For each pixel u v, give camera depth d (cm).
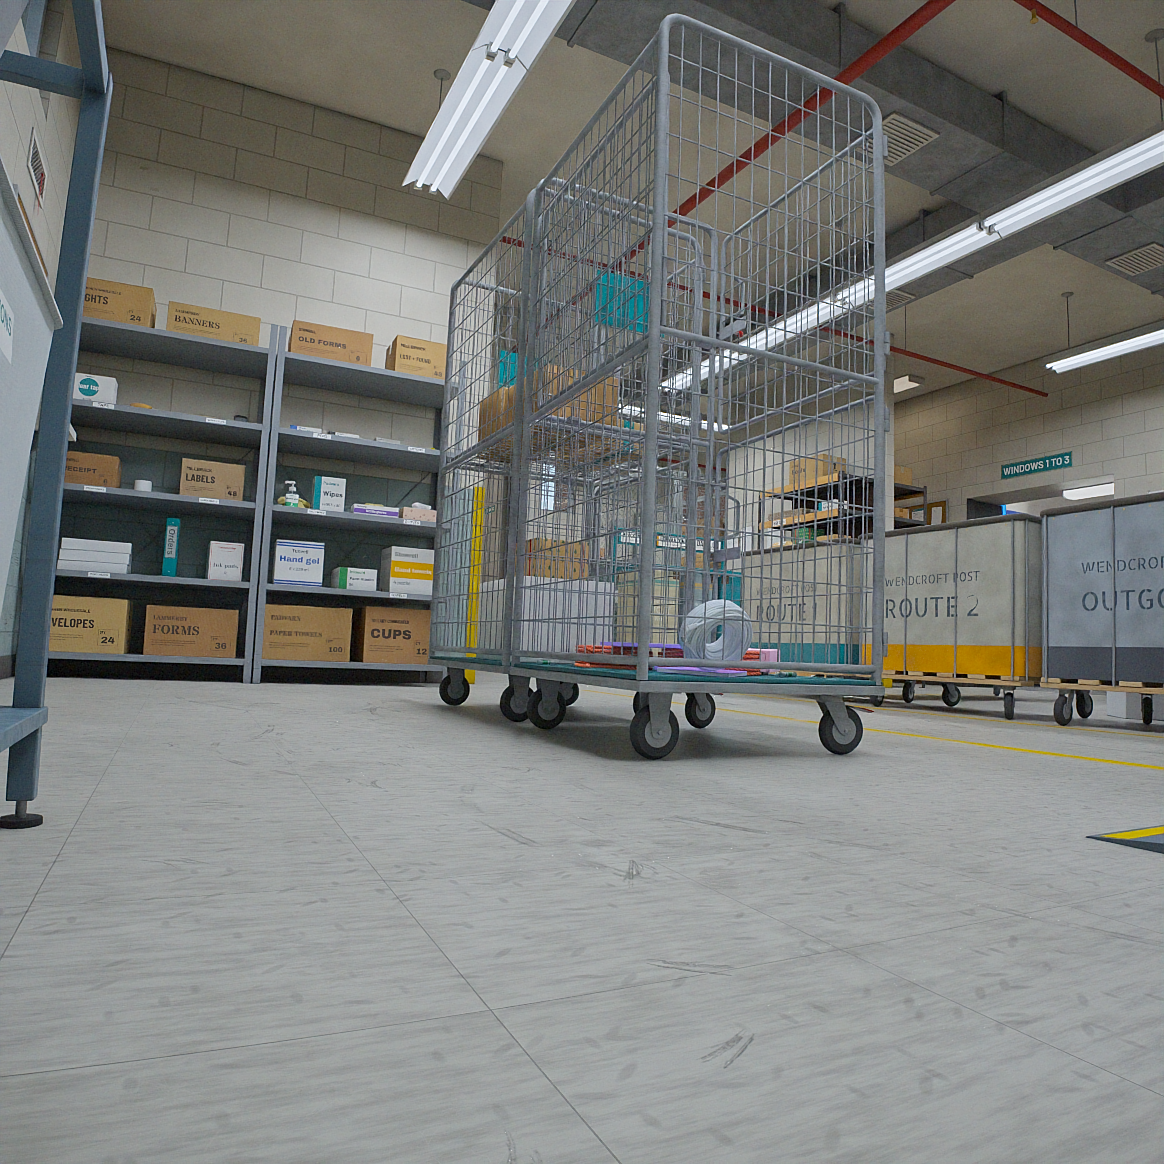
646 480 175.9
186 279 436.1
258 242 454.1
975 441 878.3
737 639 189.6
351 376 441.0
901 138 421.7
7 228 64.1
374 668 425.3
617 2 342.4
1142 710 355.3
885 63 390.9
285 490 454.5
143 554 420.5
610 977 58.7
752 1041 49.3
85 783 121.1
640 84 445.4
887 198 545.8
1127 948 67.0
